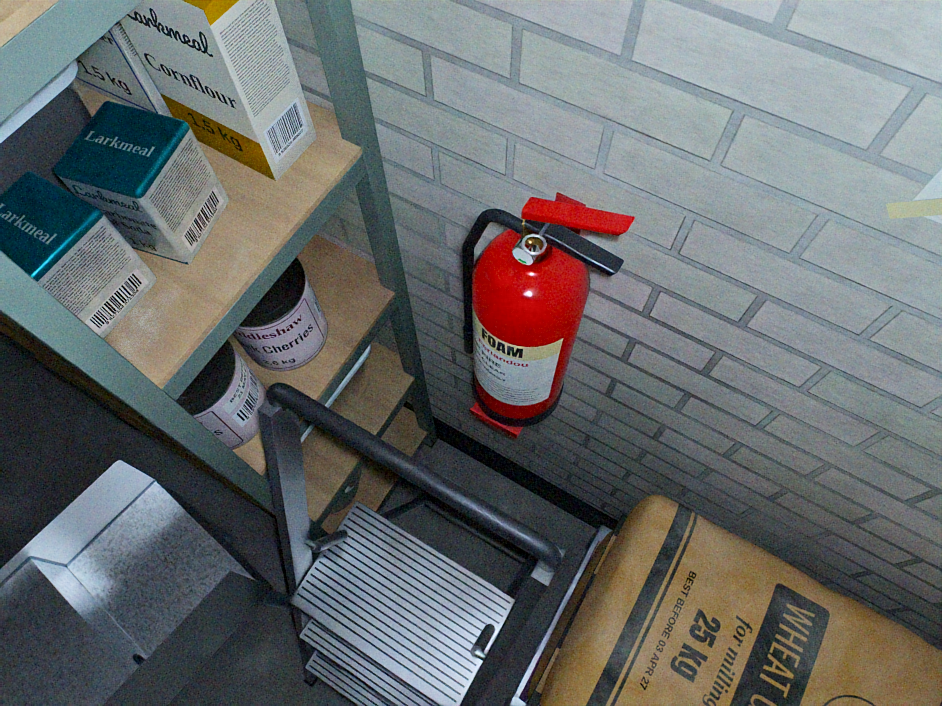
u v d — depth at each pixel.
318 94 0.902
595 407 1.255
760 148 0.596
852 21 0.470
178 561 1.447
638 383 1.084
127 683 1.204
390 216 1.058
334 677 1.611
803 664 1.031
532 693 1.283
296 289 1.042
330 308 1.220
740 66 0.543
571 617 1.339
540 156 0.763
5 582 1.313
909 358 0.709
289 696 1.802
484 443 1.867
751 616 1.063
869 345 0.726
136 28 0.739
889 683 1.017
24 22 0.440
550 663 1.303
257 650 1.853
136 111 0.733
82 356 0.623
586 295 0.786
